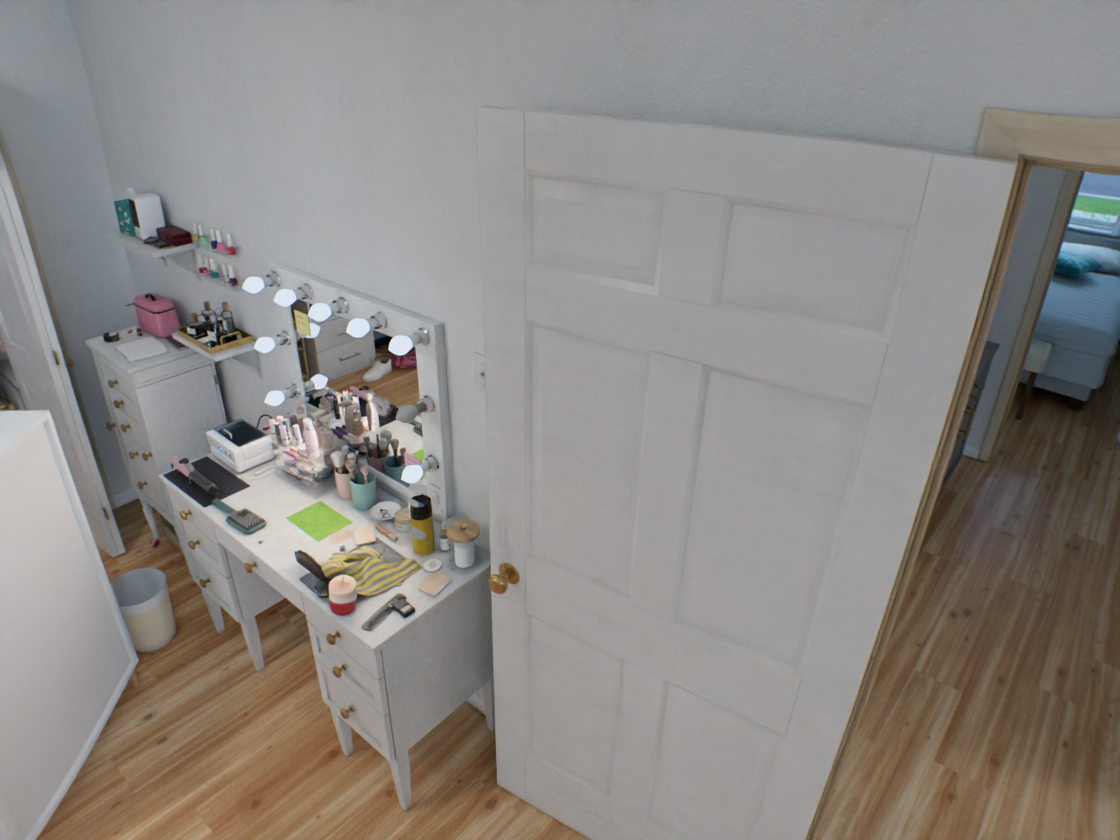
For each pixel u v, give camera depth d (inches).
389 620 75.80
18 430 78.63
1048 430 175.55
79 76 112.51
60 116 112.32
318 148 79.34
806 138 42.24
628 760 74.94
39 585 81.24
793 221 44.81
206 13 84.39
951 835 85.56
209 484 93.59
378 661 74.44
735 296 48.78
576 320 56.15
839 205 42.76
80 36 109.38
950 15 38.13
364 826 86.25
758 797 67.31
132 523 136.95
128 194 109.29
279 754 94.61
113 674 96.63
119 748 94.00
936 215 40.18
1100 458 164.16
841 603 53.67
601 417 58.81
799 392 49.16
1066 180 132.34
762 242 46.16
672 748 70.60
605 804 80.39
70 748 86.10
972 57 38.21
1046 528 140.39
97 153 118.32
